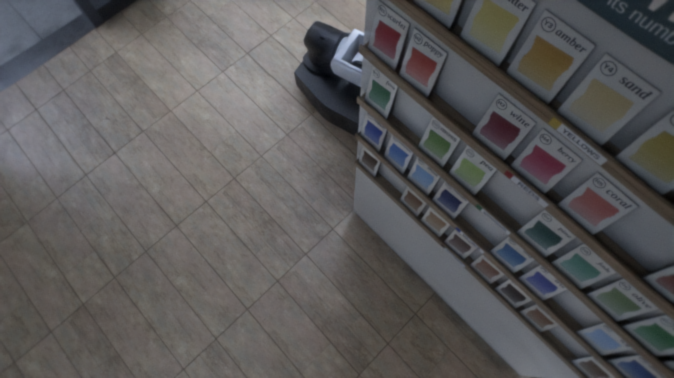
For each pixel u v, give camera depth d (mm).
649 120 511
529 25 555
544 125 659
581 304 942
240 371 1726
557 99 604
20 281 1866
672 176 520
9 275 1876
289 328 1781
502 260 1052
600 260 773
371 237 1913
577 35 507
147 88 2211
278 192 1997
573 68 535
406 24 744
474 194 930
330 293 1828
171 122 2138
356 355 1740
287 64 2252
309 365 1730
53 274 1875
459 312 1750
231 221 1950
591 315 939
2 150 2098
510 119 699
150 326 1793
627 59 481
